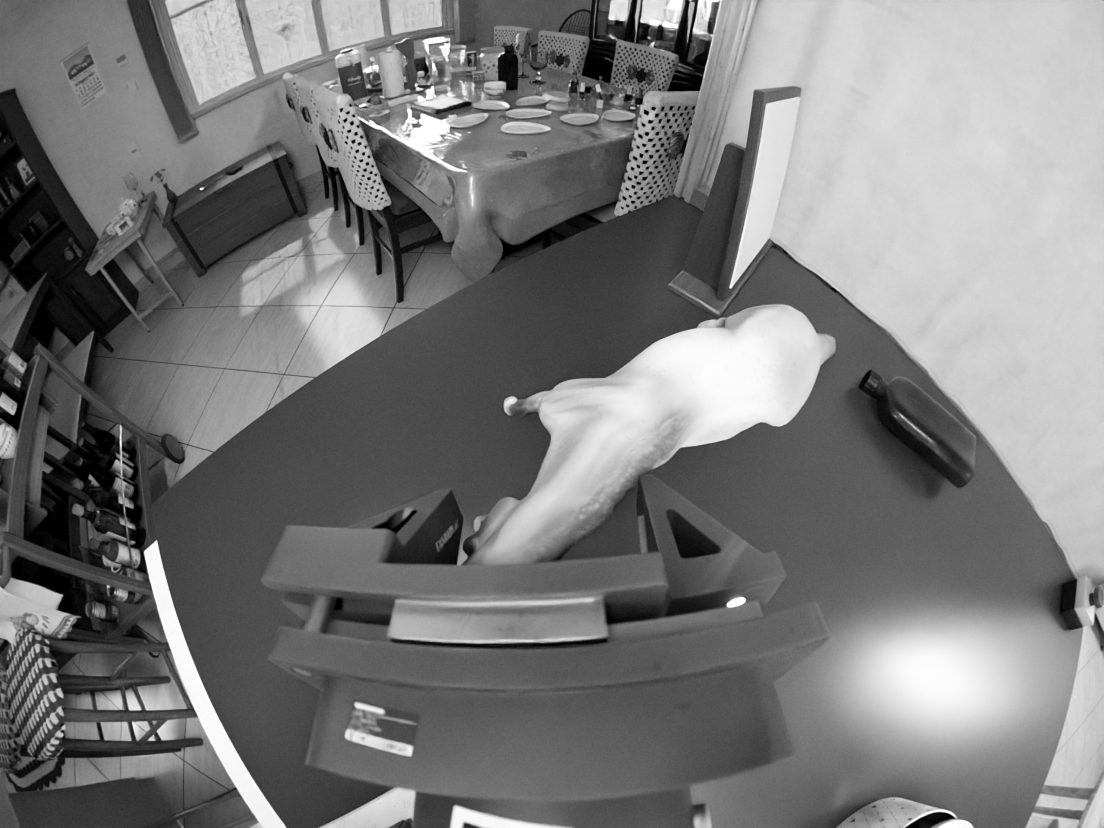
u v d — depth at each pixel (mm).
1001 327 320
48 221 851
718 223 423
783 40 344
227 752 180
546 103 1237
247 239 1905
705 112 501
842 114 366
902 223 388
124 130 1003
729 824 185
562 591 63
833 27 277
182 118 1236
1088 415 216
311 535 74
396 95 1308
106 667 627
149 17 609
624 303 481
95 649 391
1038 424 307
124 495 779
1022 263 257
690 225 599
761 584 84
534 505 111
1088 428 218
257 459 341
